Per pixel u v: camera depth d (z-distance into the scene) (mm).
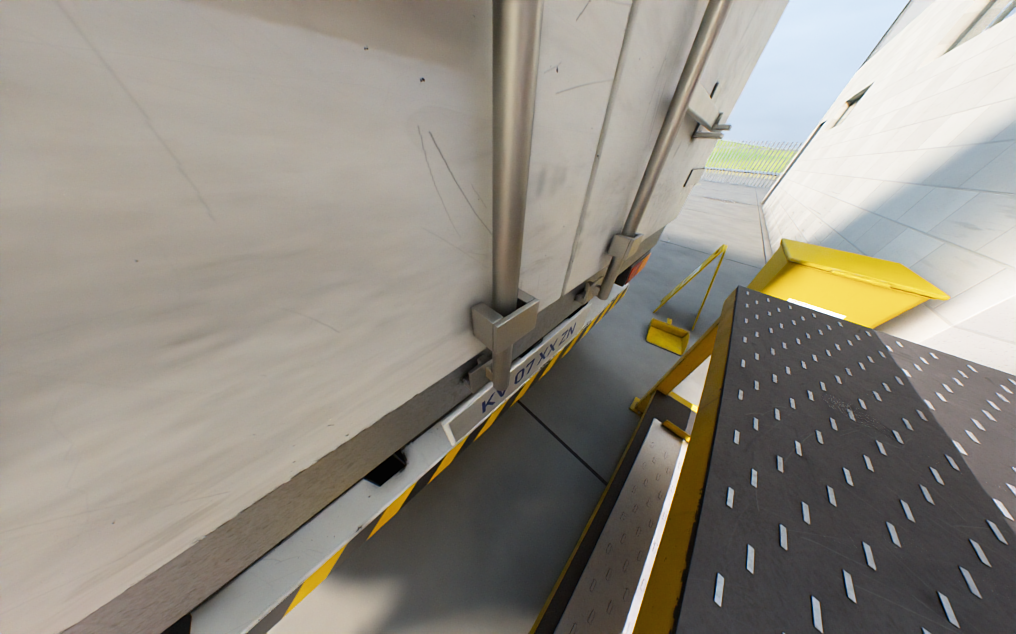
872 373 347
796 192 3482
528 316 208
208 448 107
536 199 196
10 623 83
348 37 74
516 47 90
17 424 64
